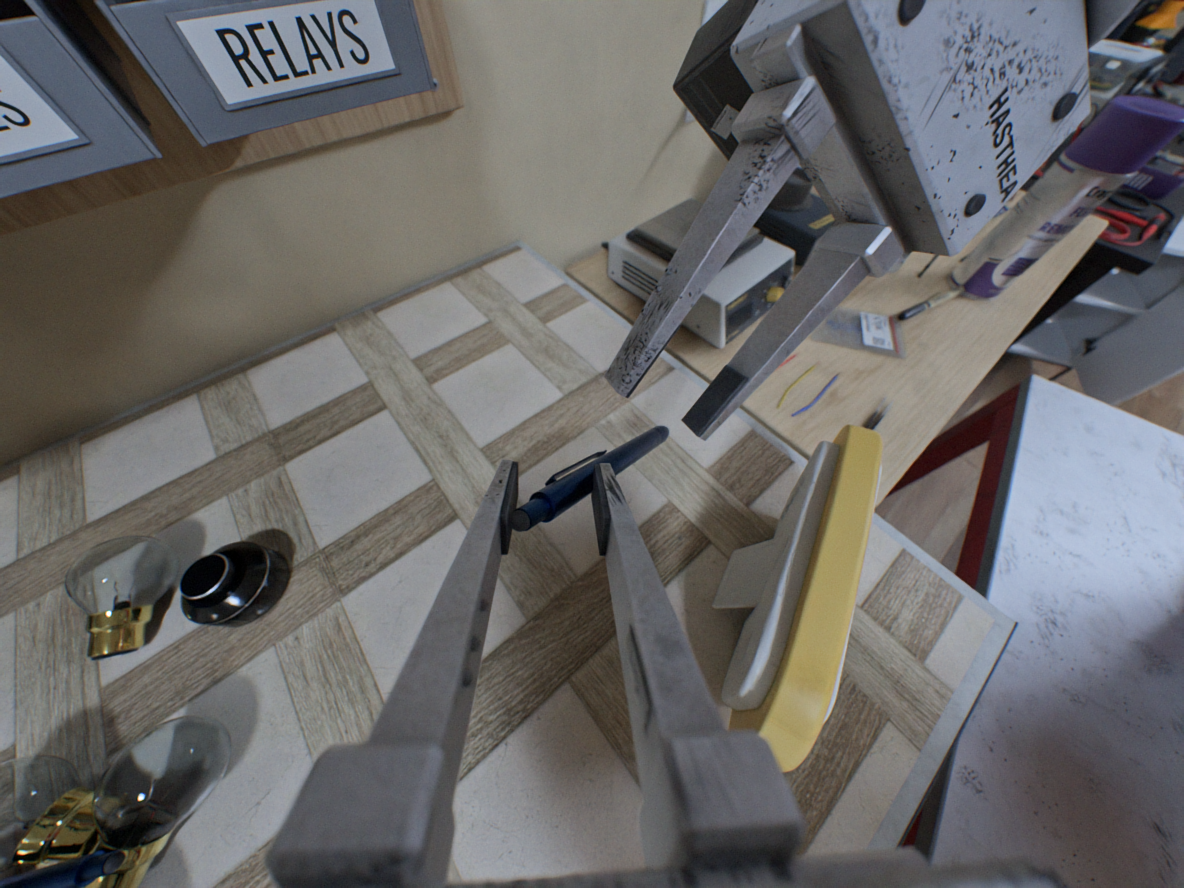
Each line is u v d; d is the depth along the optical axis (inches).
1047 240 16.57
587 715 8.07
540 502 4.36
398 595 9.40
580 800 7.33
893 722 7.97
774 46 3.70
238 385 13.18
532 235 18.88
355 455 11.62
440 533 10.27
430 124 13.08
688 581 9.57
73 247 9.80
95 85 4.73
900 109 3.67
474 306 15.47
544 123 15.56
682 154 21.72
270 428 12.18
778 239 20.79
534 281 16.37
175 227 10.78
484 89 13.40
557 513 4.48
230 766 7.60
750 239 17.46
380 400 12.79
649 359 5.10
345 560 9.87
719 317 15.98
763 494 10.87
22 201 8.57
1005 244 17.47
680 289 4.71
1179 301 44.35
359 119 11.46
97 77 4.70
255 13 5.11
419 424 12.25
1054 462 15.71
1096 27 3.74
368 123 11.66
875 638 8.85
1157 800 9.96
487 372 13.48
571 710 8.12
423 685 2.23
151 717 8.03
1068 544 13.81
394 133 12.60
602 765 7.62
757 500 10.77
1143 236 25.34
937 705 8.13
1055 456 15.87
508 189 16.48
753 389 6.01
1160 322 45.61
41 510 10.64
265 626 9.02
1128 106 13.36
